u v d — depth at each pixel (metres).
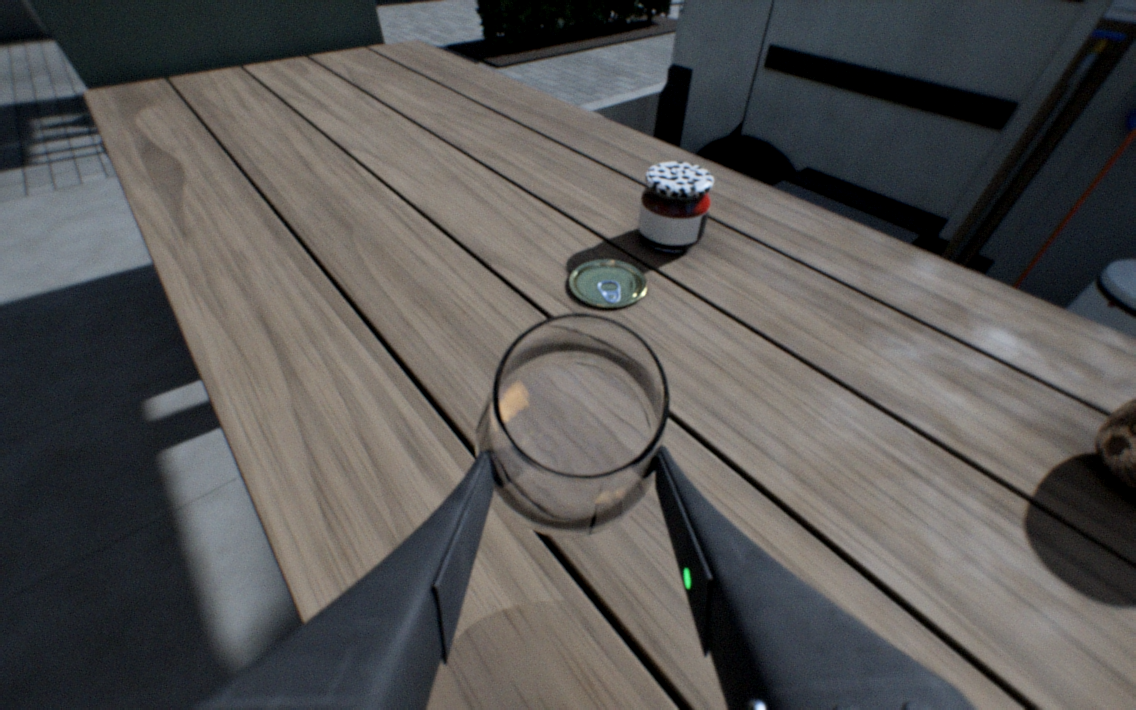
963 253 1.689
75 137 2.602
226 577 1.007
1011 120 1.794
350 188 0.639
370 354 0.421
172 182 0.641
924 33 1.867
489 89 0.941
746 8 2.321
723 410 0.384
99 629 0.935
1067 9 1.570
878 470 0.347
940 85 1.895
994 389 0.405
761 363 0.422
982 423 0.379
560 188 0.650
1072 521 0.322
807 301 0.485
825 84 2.213
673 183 0.494
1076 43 1.494
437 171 0.680
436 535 0.135
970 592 0.288
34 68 3.454
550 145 0.752
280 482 0.332
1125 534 0.316
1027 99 1.633
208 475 1.175
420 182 0.655
